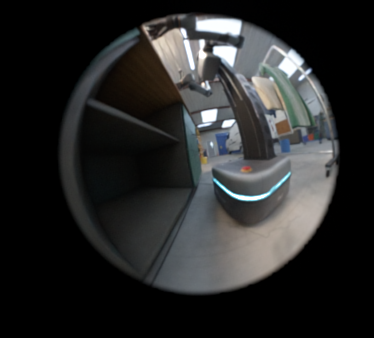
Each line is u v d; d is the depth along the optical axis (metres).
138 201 0.290
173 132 0.511
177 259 0.077
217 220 0.244
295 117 0.237
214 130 8.135
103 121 0.076
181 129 0.499
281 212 0.128
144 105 0.418
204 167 1.872
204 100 3.057
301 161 0.366
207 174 1.138
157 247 0.074
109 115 0.075
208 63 0.321
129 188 0.428
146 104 0.417
